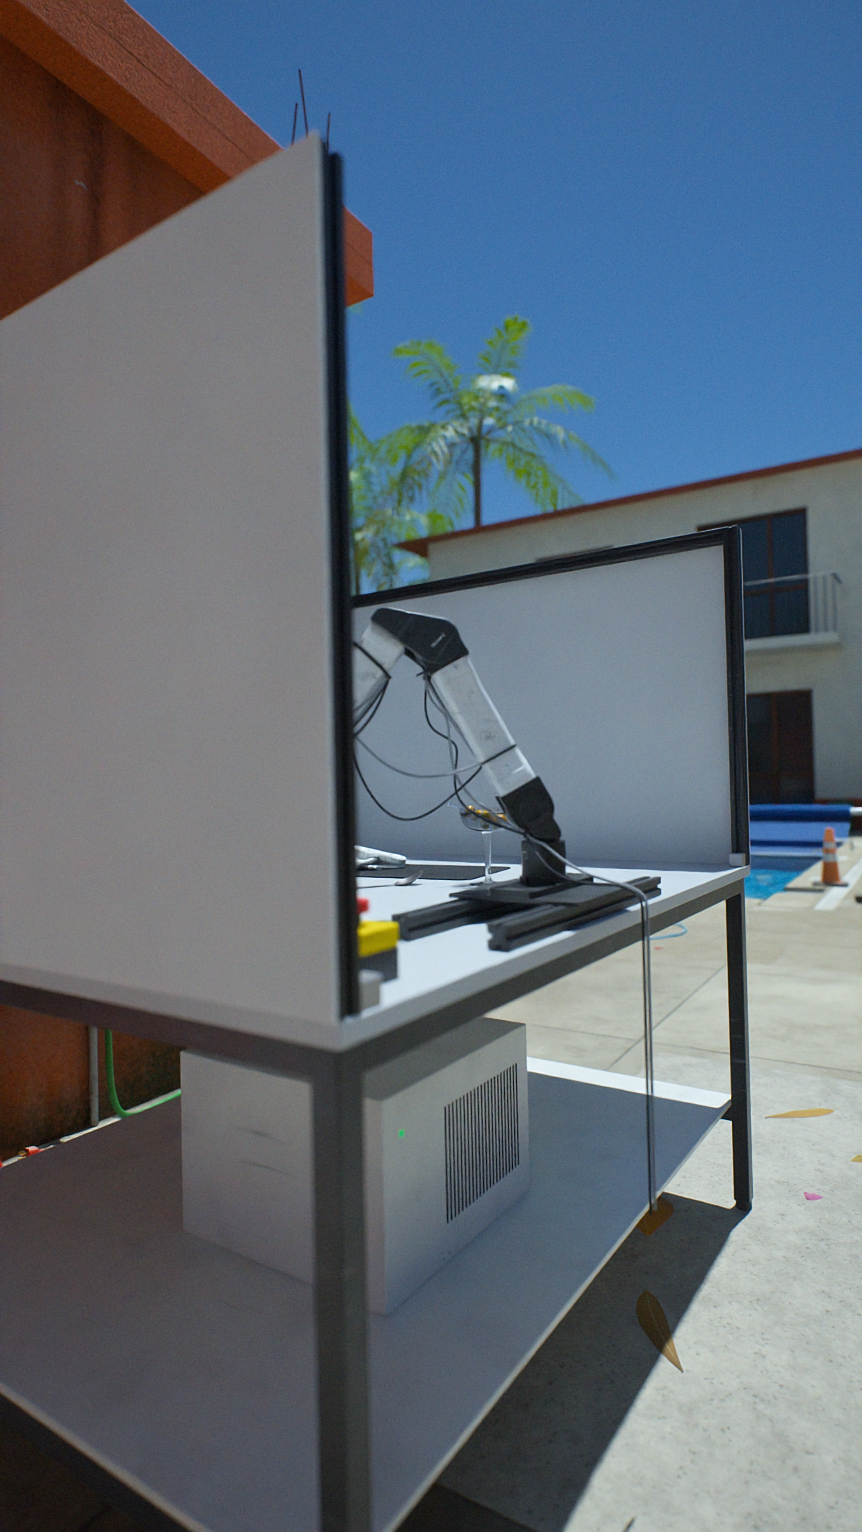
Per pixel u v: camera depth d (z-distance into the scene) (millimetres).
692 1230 1663
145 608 790
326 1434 684
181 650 761
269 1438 870
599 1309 1423
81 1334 1043
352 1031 677
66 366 862
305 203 676
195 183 2672
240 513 718
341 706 687
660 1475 1082
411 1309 1078
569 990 3588
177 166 2597
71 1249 1237
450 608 2192
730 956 1750
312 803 672
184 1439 872
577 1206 1328
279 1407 913
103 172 2383
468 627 2160
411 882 1539
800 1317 1390
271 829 697
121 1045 2354
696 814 1832
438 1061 1213
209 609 740
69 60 2211
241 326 718
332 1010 660
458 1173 1209
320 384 668
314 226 671
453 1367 970
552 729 2026
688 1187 1838
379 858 1860
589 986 3649
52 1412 914
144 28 2373
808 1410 1186
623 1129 1615
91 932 837
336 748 671
